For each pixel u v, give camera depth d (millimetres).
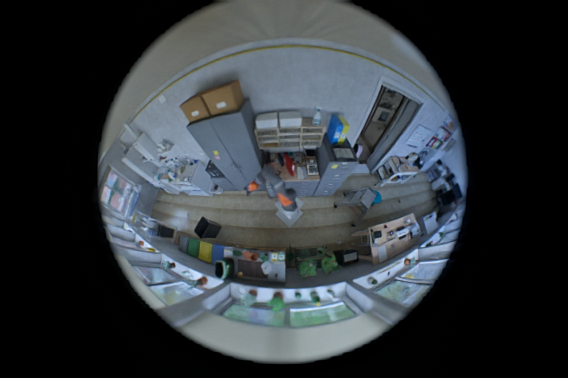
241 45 617
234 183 2256
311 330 307
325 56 720
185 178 1877
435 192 1897
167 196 2667
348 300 630
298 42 621
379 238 1217
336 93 1083
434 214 1048
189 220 2259
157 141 1485
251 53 709
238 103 974
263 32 384
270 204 2437
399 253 990
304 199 2447
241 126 1090
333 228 2052
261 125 1311
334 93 1087
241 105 1032
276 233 2098
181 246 1524
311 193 2224
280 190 1271
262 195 2563
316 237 1996
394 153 1909
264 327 354
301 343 195
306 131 1429
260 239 2045
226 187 2440
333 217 2175
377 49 349
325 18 158
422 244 764
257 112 1359
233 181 2177
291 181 1765
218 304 567
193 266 1077
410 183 2327
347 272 1122
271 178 1201
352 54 613
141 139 1123
